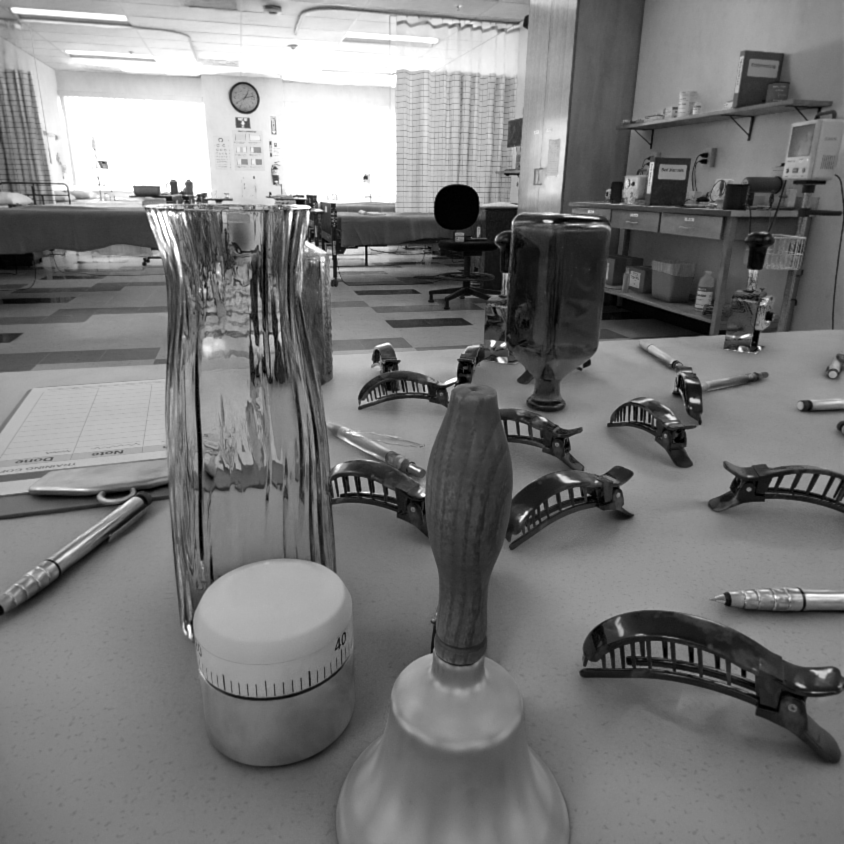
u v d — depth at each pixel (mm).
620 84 5218
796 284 3806
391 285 6752
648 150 5154
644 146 5201
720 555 408
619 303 5617
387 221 6507
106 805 238
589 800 243
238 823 232
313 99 11974
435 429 613
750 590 353
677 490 496
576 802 242
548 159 5571
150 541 414
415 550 408
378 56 9306
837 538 431
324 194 12545
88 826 230
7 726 272
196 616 254
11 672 302
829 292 3641
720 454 565
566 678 304
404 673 227
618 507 441
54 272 7319
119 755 259
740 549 416
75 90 11023
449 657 207
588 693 295
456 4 6600
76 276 7037
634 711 285
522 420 536
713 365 855
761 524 447
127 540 415
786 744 269
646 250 5272
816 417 663
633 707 287
